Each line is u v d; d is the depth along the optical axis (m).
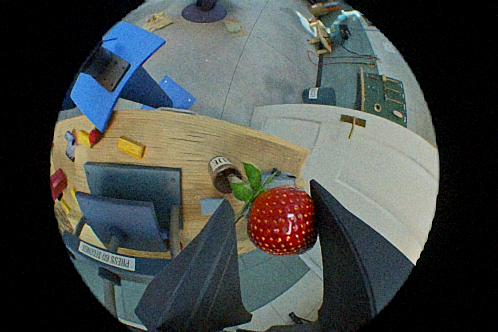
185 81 0.703
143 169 0.182
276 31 0.668
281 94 1.183
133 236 0.127
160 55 0.436
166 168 0.220
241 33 0.601
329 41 0.677
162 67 0.522
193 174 0.273
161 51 0.413
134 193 0.184
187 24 0.321
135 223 0.125
